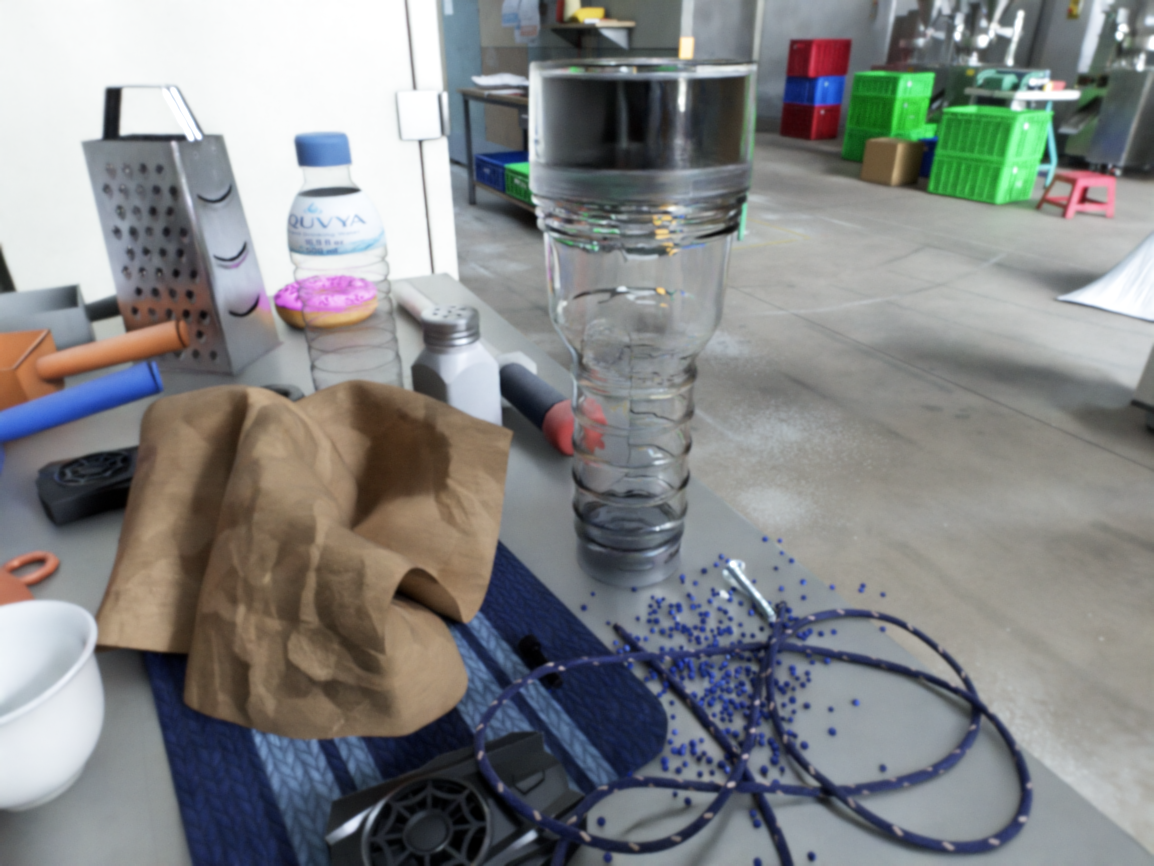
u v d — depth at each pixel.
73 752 0.277
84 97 1.415
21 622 0.298
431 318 0.493
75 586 0.401
